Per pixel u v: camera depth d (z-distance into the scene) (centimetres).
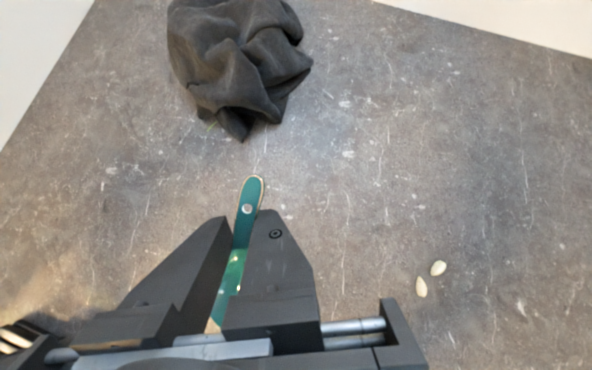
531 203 38.0
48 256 39.1
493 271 36.2
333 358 6.1
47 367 8.5
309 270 9.3
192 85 37.4
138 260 38.5
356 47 45.0
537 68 42.7
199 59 33.5
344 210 38.9
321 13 46.8
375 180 39.7
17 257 39.3
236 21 35.1
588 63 42.6
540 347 34.0
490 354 34.0
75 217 40.3
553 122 40.6
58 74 46.2
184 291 9.5
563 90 41.7
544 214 37.6
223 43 32.0
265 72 35.2
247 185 13.5
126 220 39.9
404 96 42.6
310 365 6.1
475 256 36.7
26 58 42.2
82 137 43.3
